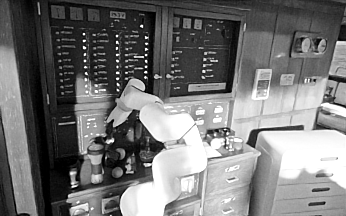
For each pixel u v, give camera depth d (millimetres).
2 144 602
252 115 2201
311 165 1834
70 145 1375
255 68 2051
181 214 1492
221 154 1594
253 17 1884
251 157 1625
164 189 671
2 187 645
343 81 4935
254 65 2035
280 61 2172
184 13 1424
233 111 1840
